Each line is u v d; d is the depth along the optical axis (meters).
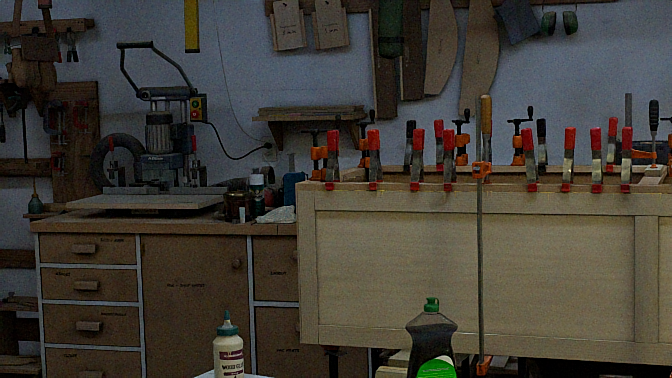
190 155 5.174
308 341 3.104
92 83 5.251
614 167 3.316
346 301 3.058
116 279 4.587
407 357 2.926
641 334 2.788
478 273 2.803
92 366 4.663
